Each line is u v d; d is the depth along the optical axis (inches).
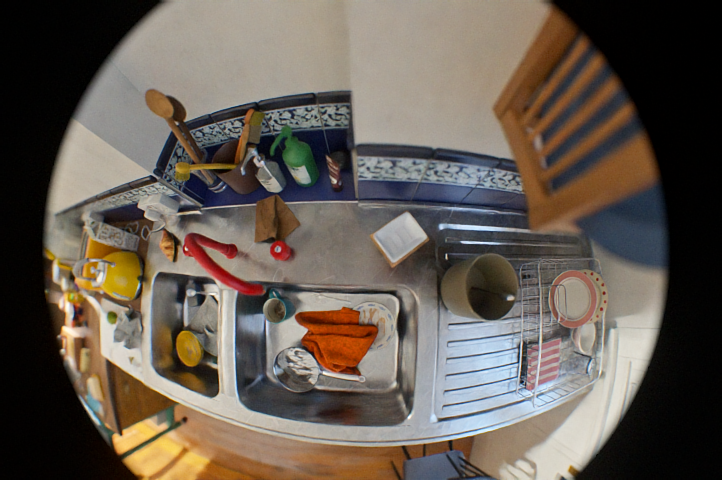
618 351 12.47
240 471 41.43
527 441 23.72
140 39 5.63
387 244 20.45
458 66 7.02
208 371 24.38
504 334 18.86
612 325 14.51
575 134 5.21
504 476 24.94
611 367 12.23
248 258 21.51
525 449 23.48
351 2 4.60
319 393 23.94
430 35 5.75
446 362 18.61
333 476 41.95
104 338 19.52
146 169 13.58
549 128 6.36
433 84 8.38
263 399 20.51
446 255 21.09
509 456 26.85
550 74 5.12
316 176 22.45
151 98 7.92
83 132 6.20
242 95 14.47
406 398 20.06
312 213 22.38
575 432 14.43
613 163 2.94
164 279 23.43
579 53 2.81
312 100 15.58
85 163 9.21
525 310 19.33
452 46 6.05
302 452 44.34
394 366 25.24
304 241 21.71
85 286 15.45
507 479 23.56
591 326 15.55
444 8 4.40
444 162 14.65
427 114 10.55
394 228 20.48
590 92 3.75
